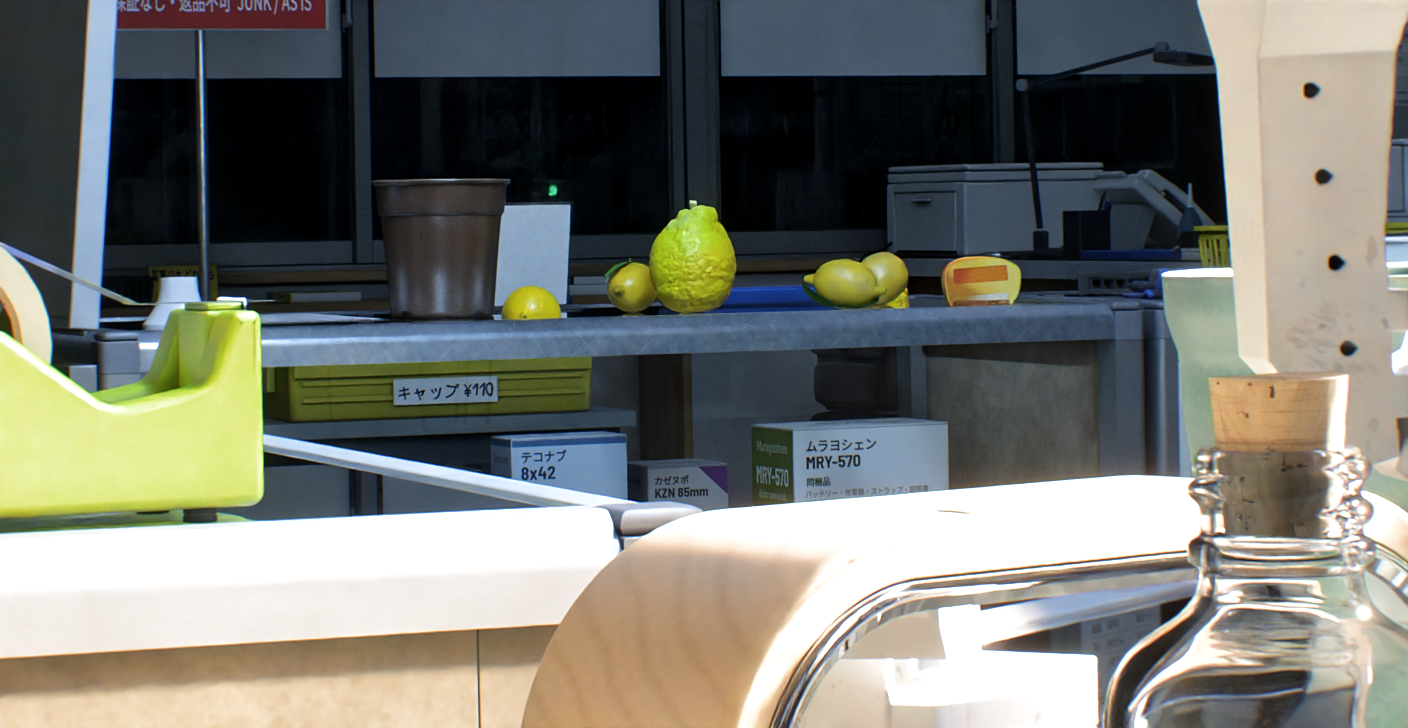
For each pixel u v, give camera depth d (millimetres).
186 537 1429
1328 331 437
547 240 4651
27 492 1489
